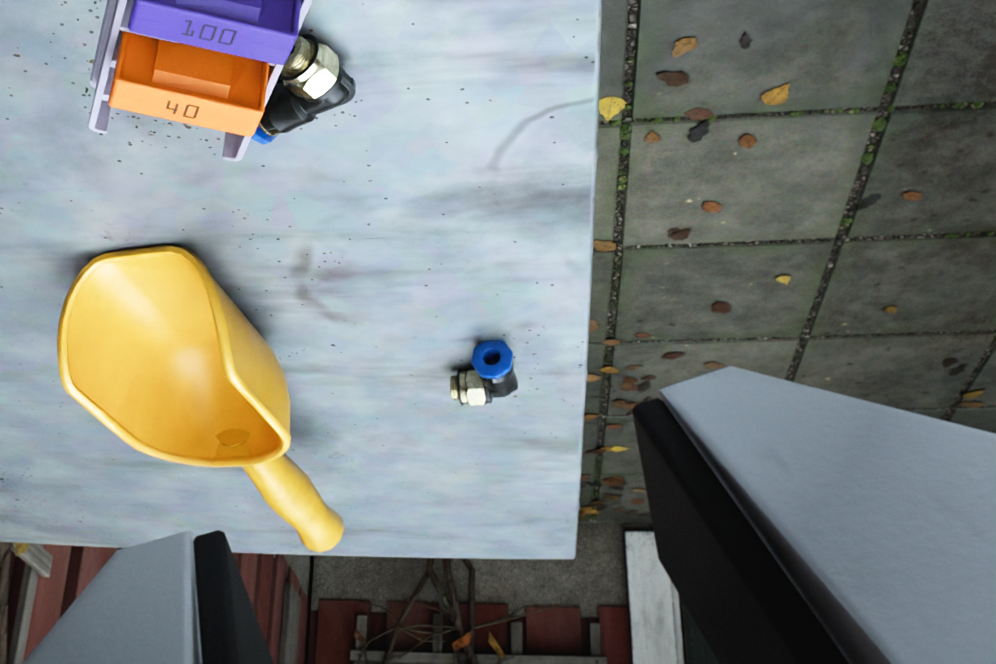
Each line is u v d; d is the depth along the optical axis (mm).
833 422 64
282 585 2786
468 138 343
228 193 379
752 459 63
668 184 1824
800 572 56
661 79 1624
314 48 308
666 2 1506
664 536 74
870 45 1530
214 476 587
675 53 1579
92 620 67
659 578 2940
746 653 62
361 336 449
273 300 433
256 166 365
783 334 2174
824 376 2300
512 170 354
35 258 425
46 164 375
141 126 354
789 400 68
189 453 458
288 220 388
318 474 571
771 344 2209
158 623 65
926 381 2282
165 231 401
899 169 1737
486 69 318
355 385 485
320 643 3042
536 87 322
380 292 420
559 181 356
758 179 1792
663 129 1716
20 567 1405
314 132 348
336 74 311
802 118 1665
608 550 3036
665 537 73
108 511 649
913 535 54
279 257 407
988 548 51
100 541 697
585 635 2934
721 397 70
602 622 2926
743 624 61
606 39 1574
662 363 2308
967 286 1985
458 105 332
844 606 51
